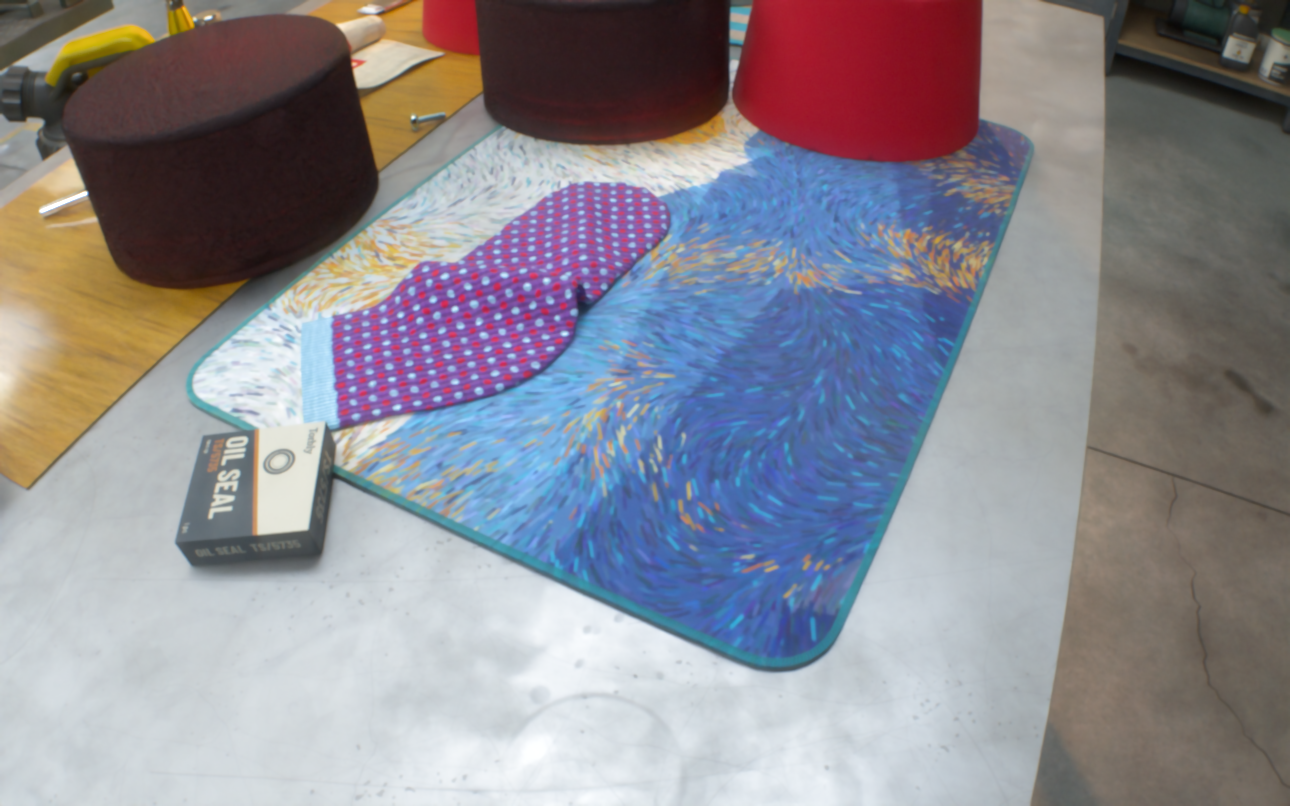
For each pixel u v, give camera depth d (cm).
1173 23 270.4
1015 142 61.1
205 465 37.9
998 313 47.6
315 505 36.7
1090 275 50.3
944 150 58.9
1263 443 158.1
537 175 57.2
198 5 344.6
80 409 43.3
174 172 44.5
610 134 59.2
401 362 44.1
